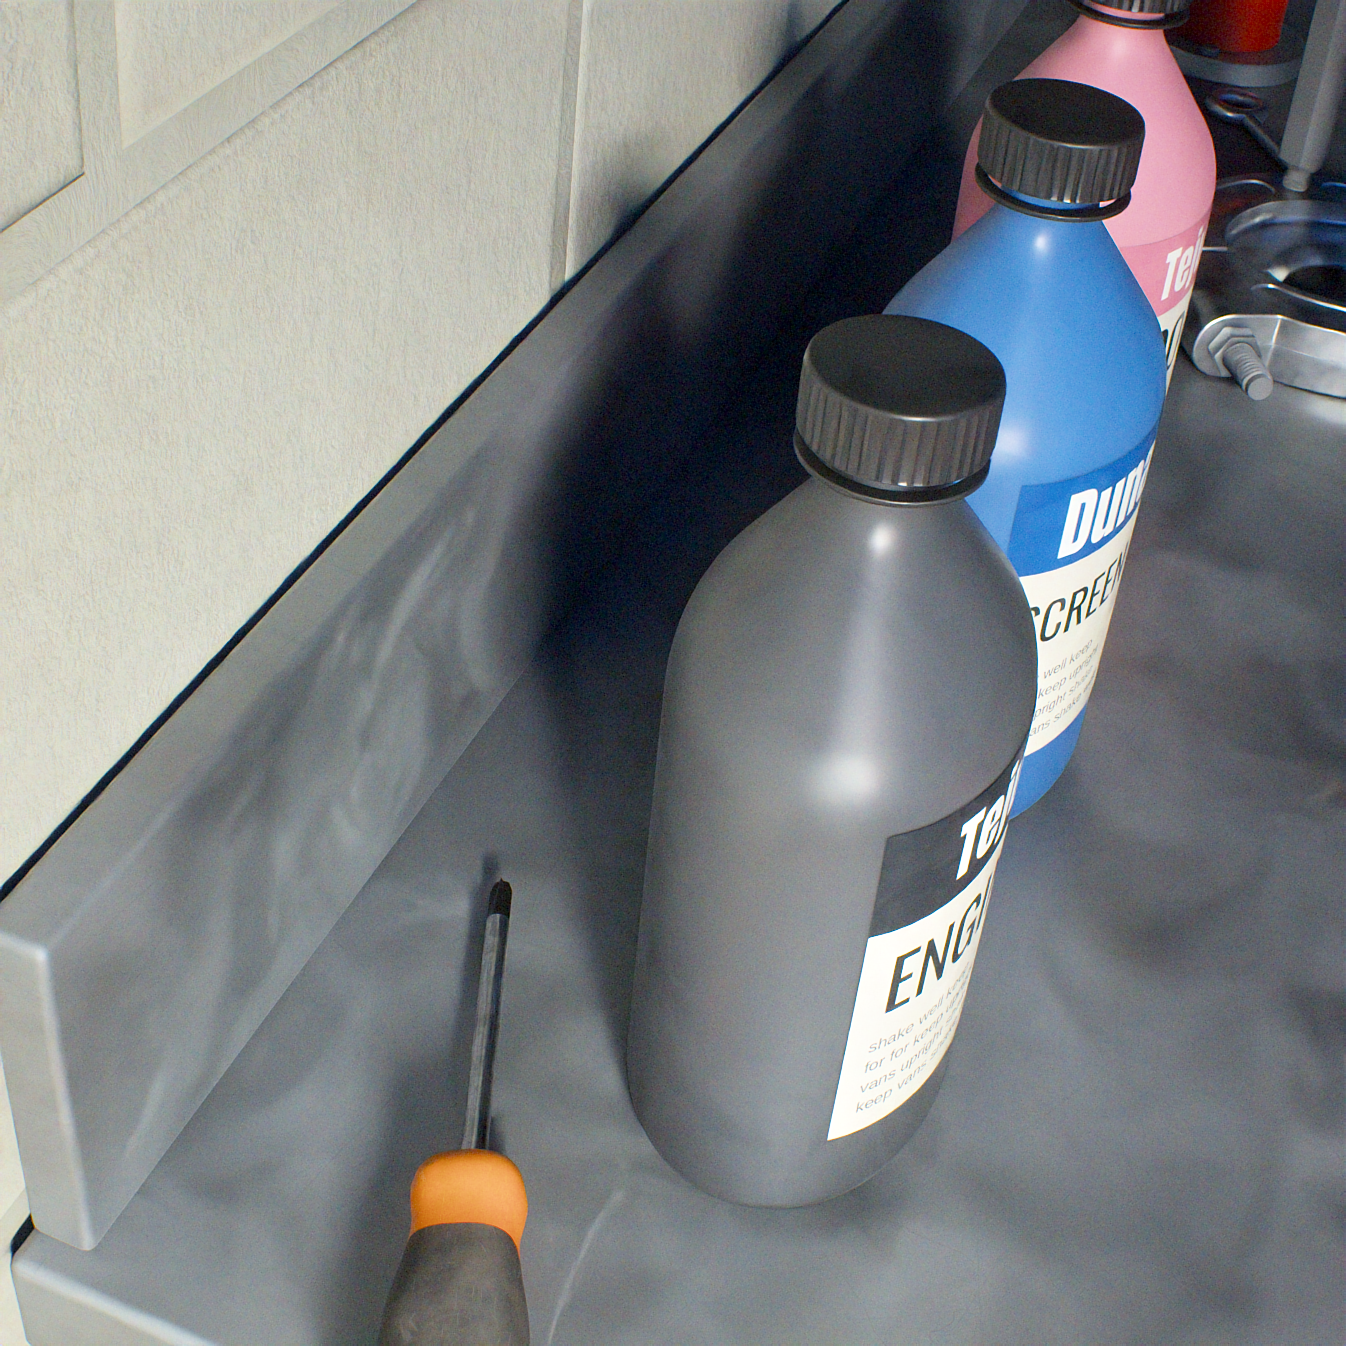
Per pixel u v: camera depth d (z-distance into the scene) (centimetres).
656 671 66.8
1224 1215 52.1
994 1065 55.4
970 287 54.0
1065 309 53.6
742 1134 49.0
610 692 65.8
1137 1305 49.8
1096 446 54.3
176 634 48.3
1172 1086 55.3
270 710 49.2
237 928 51.0
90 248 40.4
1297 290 84.2
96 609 44.6
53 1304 48.3
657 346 68.9
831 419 41.9
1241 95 104.6
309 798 52.9
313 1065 53.5
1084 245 54.0
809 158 79.8
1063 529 55.2
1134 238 64.5
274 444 50.1
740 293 76.3
